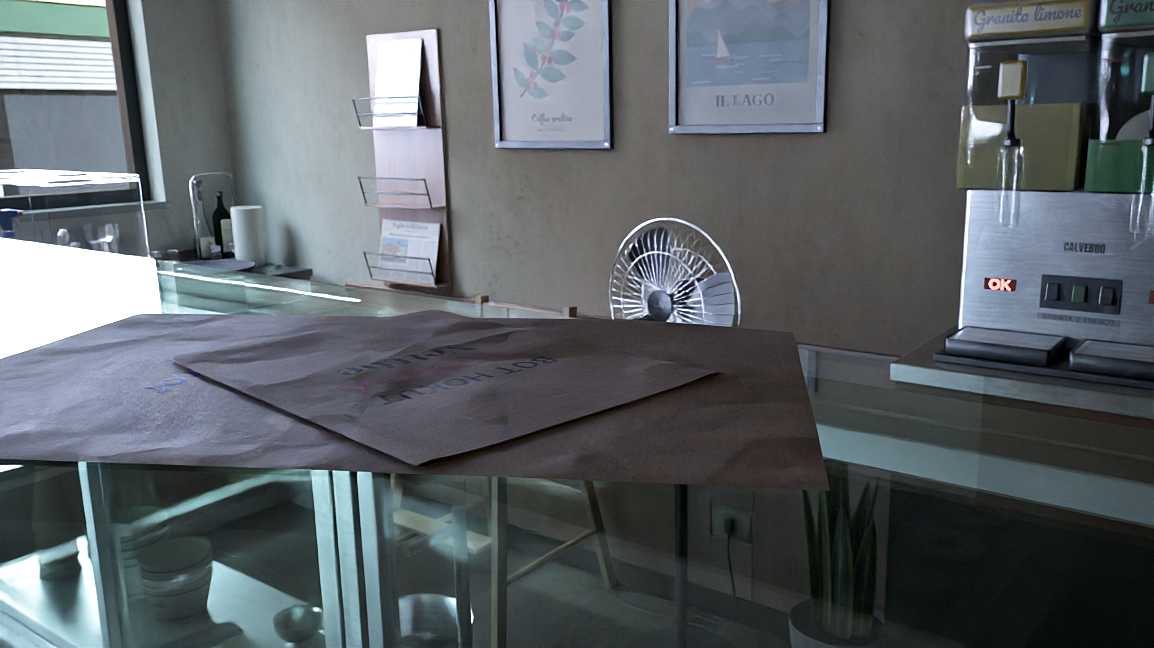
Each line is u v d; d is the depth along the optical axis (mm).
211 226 3837
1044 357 1599
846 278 2380
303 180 3623
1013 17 1559
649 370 418
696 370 414
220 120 3817
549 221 2927
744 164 2492
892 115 2238
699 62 2507
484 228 3099
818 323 2448
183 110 3691
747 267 2542
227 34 3739
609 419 357
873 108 2262
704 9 2471
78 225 3432
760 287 2530
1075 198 1641
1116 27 1478
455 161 3122
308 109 3527
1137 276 1607
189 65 3691
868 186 2303
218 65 3785
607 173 2762
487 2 2916
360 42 3291
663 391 388
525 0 2816
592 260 2854
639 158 2686
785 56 2361
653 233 2322
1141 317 1615
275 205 3759
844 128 2313
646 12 2586
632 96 2662
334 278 3620
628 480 297
